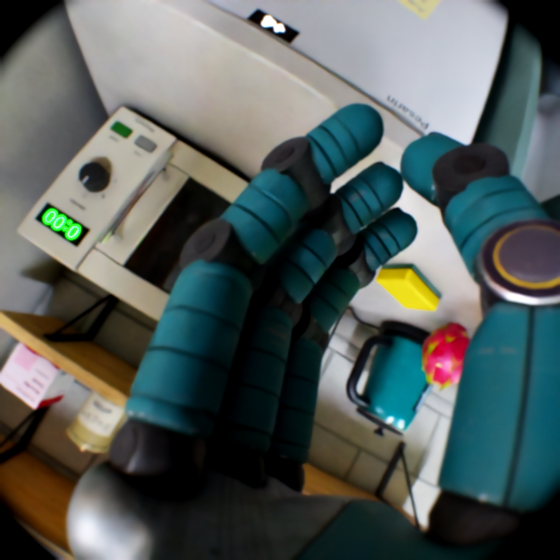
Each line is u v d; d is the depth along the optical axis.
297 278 0.153
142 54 0.337
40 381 0.541
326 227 0.157
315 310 0.177
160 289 0.410
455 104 0.399
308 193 0.142
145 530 0.068
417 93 0.387
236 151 0.429
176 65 0.329
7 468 0.551
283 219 0.134
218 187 0.449
